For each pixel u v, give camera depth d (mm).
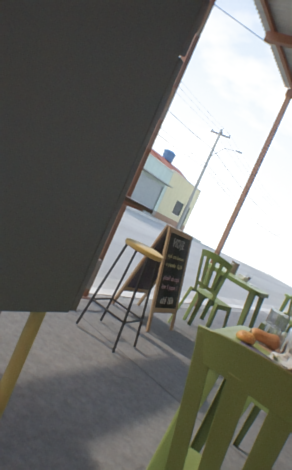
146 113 610
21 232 504
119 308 3823
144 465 1775
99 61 499
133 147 616
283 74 5556
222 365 734
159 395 2514
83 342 2672
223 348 733
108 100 536
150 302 4696
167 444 1346
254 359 693
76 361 2370
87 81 496
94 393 2136
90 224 605
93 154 552
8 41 397
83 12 453
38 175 491
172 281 3876
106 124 550
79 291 651
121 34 511
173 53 607
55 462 1515
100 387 2228
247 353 701
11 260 509
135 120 596
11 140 443
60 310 628
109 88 529
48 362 2194
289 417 660
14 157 454
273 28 4507
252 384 696
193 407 775
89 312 3285
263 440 689
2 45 394
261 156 5781
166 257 3685
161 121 3510
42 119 464
